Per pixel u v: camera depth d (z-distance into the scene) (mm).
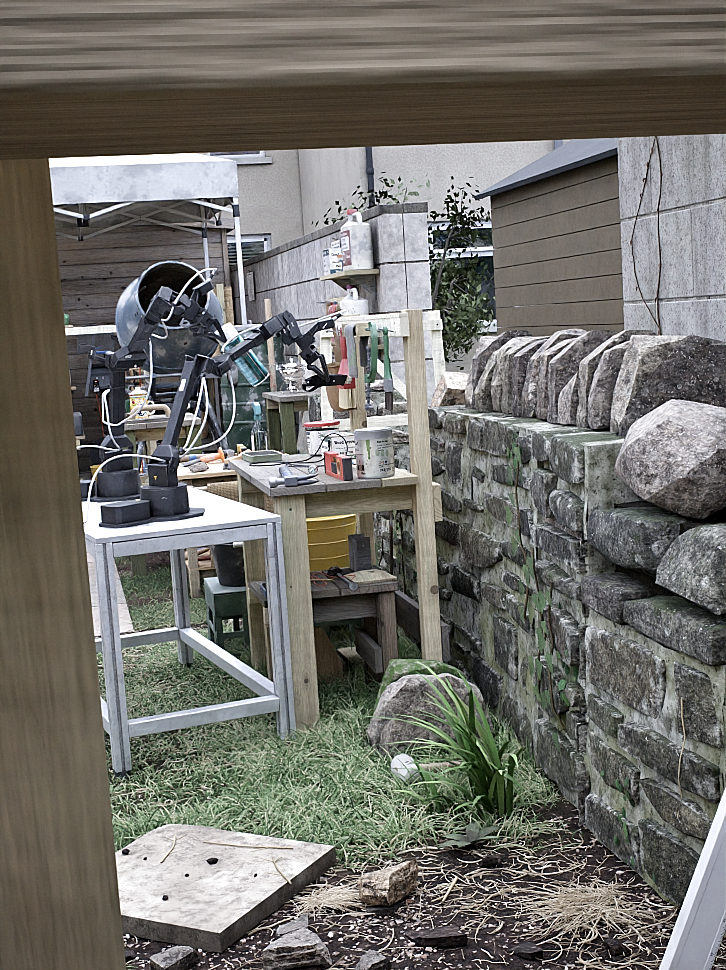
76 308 11102
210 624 4675
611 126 178
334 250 6691
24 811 274
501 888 2624
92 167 8886
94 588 6026
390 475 3633
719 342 2928
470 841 2835
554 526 3109
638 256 3675
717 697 2346
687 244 3389
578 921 2426
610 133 185
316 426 4303
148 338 3903
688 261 3392
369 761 3251
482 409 3880
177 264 7470
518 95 147
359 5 136
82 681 261
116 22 131
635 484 2576
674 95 155
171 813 3003
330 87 137
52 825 278
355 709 3758
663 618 2467
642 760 2552
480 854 2780
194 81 133
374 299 6485
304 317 8328
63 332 223
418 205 6243
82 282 11091
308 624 3630
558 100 153
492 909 2538
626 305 3778
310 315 8129
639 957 2316
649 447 2537
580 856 2755
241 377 8614
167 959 2356
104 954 300
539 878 2658
